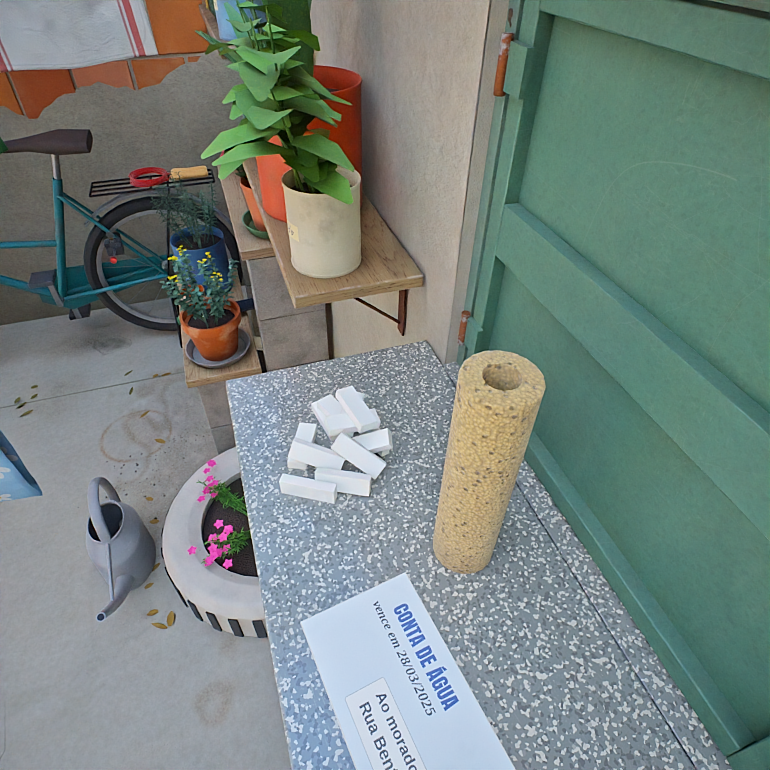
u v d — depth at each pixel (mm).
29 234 2131
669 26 316
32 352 2204
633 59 367
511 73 467
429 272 724
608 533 515
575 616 484
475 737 412
